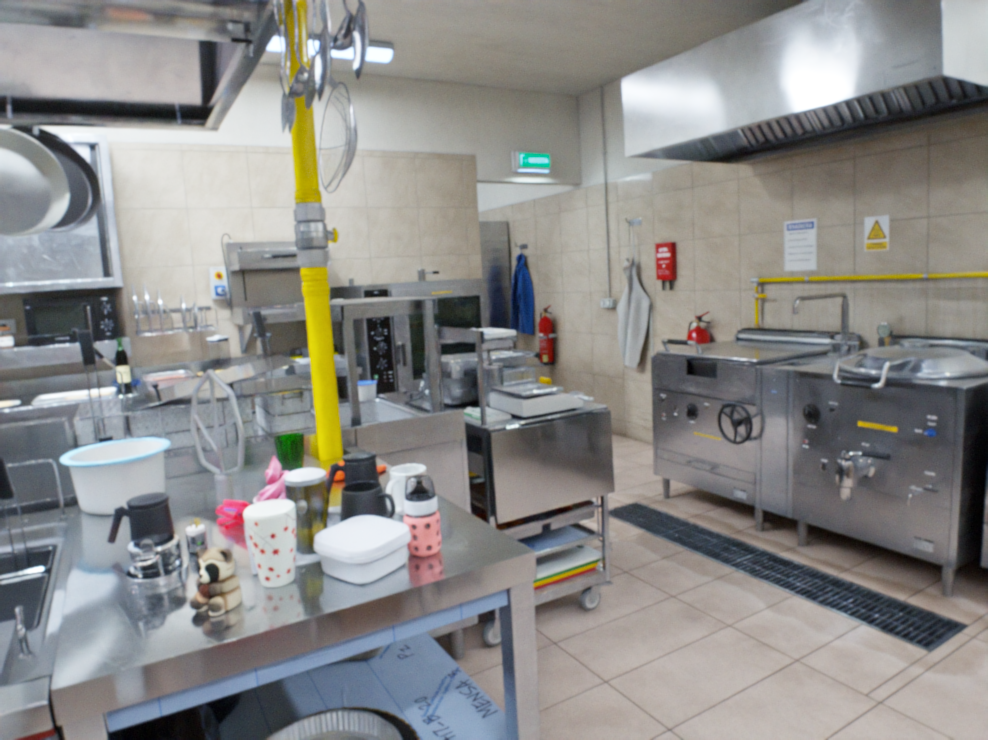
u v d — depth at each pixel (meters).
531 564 1.240
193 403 1.667
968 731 1.882
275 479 1.320
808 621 2.571
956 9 2.292
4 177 2.555
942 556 2.625
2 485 1.411
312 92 1.332
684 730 2.001
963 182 3.181
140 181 4.092
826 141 3.618
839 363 2.884
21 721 0.842
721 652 2.406
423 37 4.110
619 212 5.414
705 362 3.611
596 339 5.872
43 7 1.495
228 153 4.338
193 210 4.263
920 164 3.348
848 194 3.712
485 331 2.488
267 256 4.024
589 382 6.032
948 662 2.226
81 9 1.527
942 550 2.623
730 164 4.400
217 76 2.622
